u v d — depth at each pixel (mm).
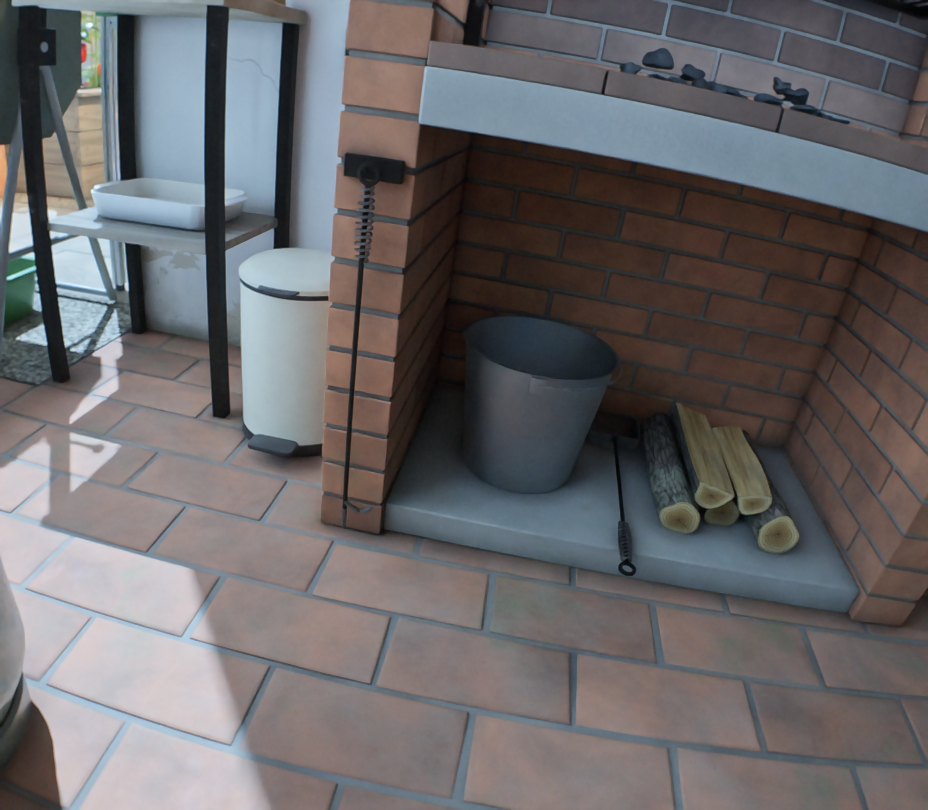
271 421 1231
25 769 608
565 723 809
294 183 1460
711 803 720
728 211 1259
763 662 947
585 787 725
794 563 1091
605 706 842
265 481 1178
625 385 1469
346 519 1049
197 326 1671
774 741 812
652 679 894
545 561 1094
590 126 731
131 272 1575
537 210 1312
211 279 1200
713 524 1164
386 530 1112
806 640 1005
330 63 1325
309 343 1155
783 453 1475
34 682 716
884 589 1010
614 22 1126
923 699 901
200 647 823
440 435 1311
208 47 999
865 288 1220
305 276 1115
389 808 669
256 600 915
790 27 1082
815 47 1090
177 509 1064
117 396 1358
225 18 987
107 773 634
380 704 794
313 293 1108
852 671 944
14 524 952
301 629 882
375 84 757
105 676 747
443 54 715
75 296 1830
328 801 664
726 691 886
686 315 1378
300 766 700
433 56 718
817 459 1313
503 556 1095
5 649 577
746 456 1227
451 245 1307
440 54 716
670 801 718
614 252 1332
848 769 774
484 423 1120
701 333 1387
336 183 821
